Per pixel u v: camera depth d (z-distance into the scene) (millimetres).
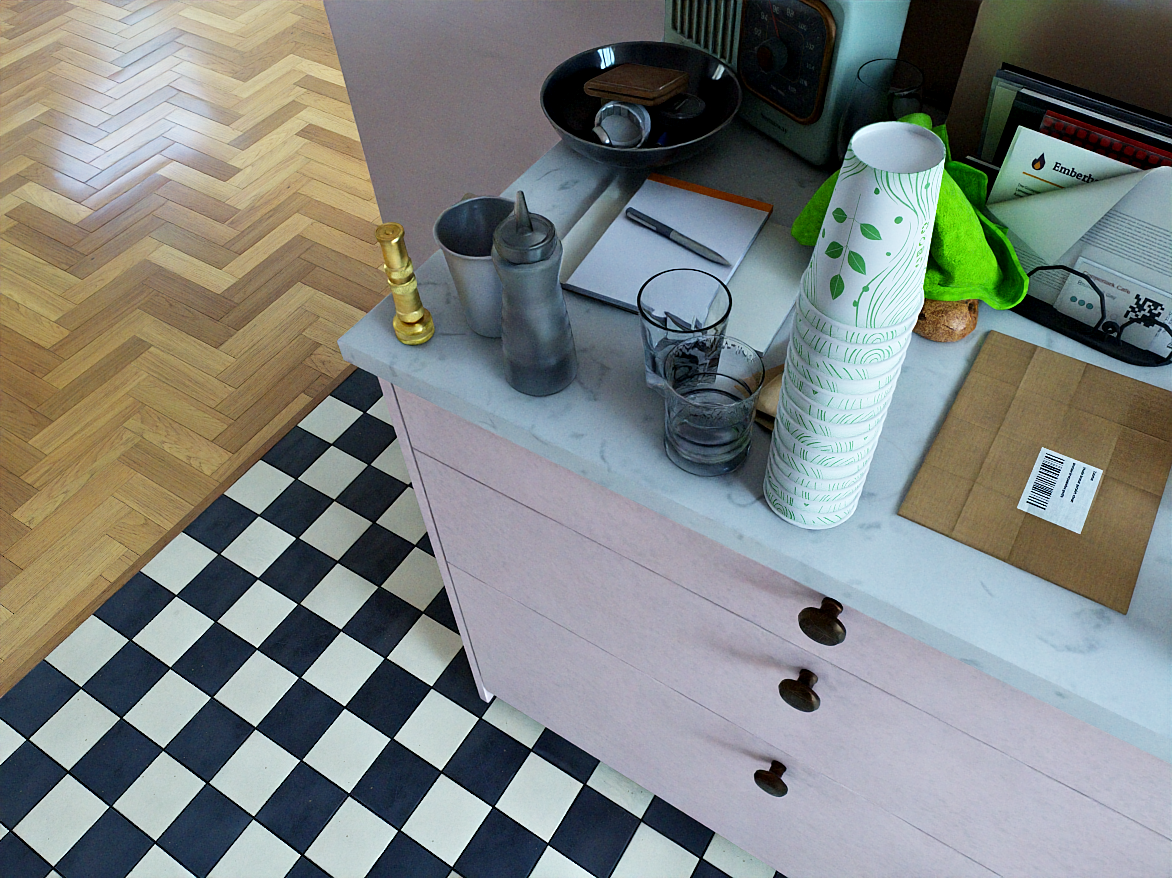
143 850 1475
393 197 1927
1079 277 870
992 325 900
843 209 541
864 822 1073
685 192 1025
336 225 2491
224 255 2424
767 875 1420
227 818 1502
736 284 939
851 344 591
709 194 1021
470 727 1584
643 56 1146
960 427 816
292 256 2413
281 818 1498
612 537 932
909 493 772
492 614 1285
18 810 1523
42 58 3110
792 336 645
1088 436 805
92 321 2274
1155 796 730
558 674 1306
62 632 1726
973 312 880
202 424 2047
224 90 2953
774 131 1087
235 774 1547
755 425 829
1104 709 655
